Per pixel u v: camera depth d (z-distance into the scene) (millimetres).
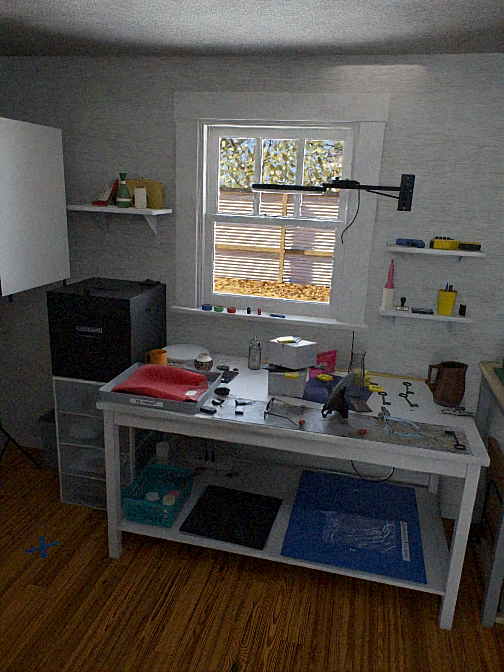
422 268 2402
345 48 2132
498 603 2075
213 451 2741
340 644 1928
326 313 2613
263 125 2399
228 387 2296
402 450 1839
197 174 2511
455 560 1928
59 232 2470
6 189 2090
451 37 1926
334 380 2430
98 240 2739
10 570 2214
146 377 2270
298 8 1682
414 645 1940
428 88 2201
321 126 2343
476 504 2654
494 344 2421
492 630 2025
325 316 2618
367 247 2415
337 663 1851
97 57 2483
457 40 1960
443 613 1999
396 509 2452
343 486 2619
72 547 2363
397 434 1921
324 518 2359
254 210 2610
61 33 2117
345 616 2053
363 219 2385
